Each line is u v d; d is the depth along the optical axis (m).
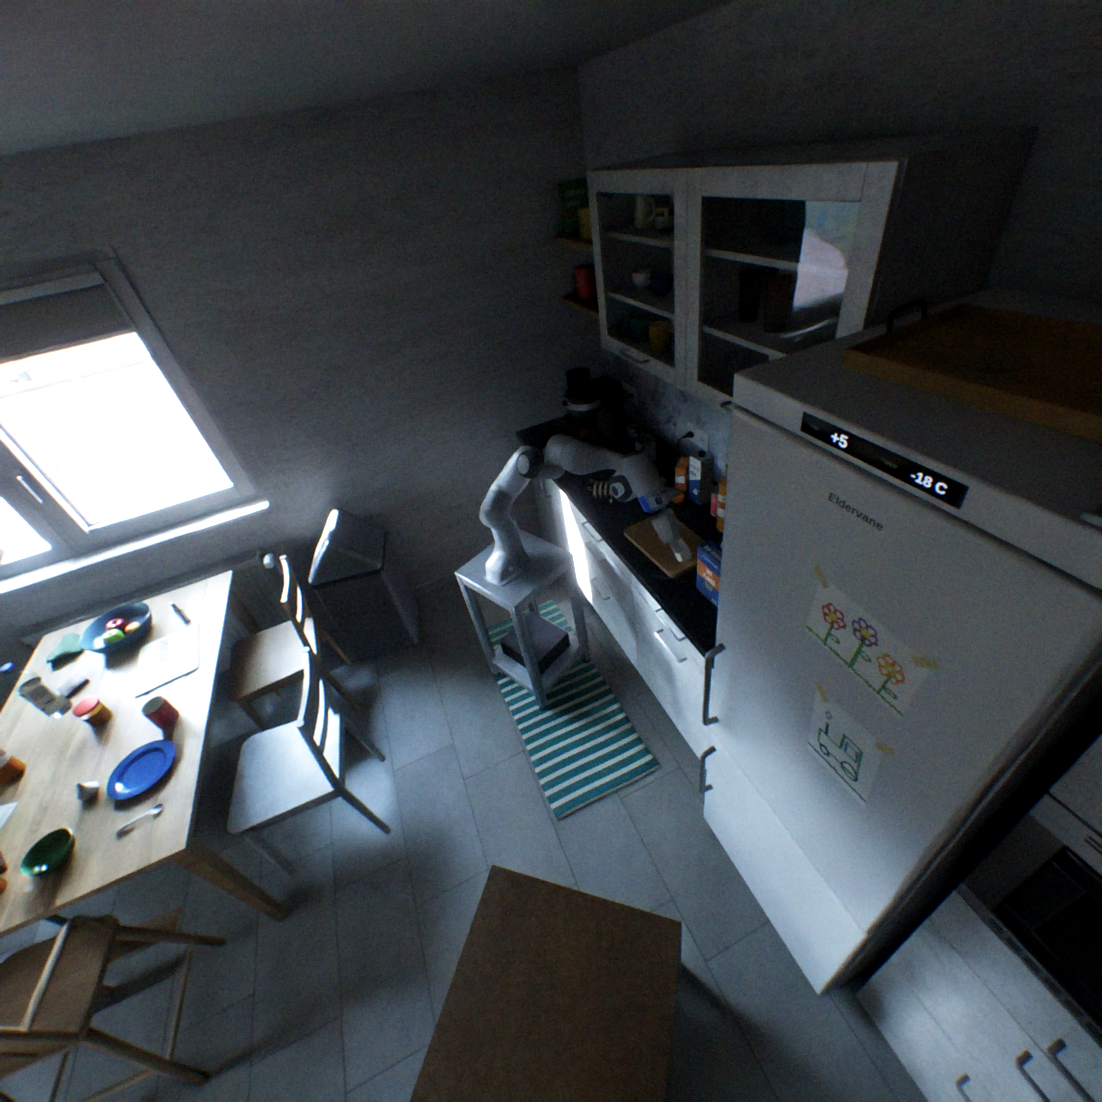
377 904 1.998
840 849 1.143
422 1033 1.685
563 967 1.415
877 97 1.171
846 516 0.783
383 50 1.216
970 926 0.977
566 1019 1.332
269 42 0.967
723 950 1.738
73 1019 1.405
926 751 0.801
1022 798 0.950
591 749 2.359
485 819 2.190
